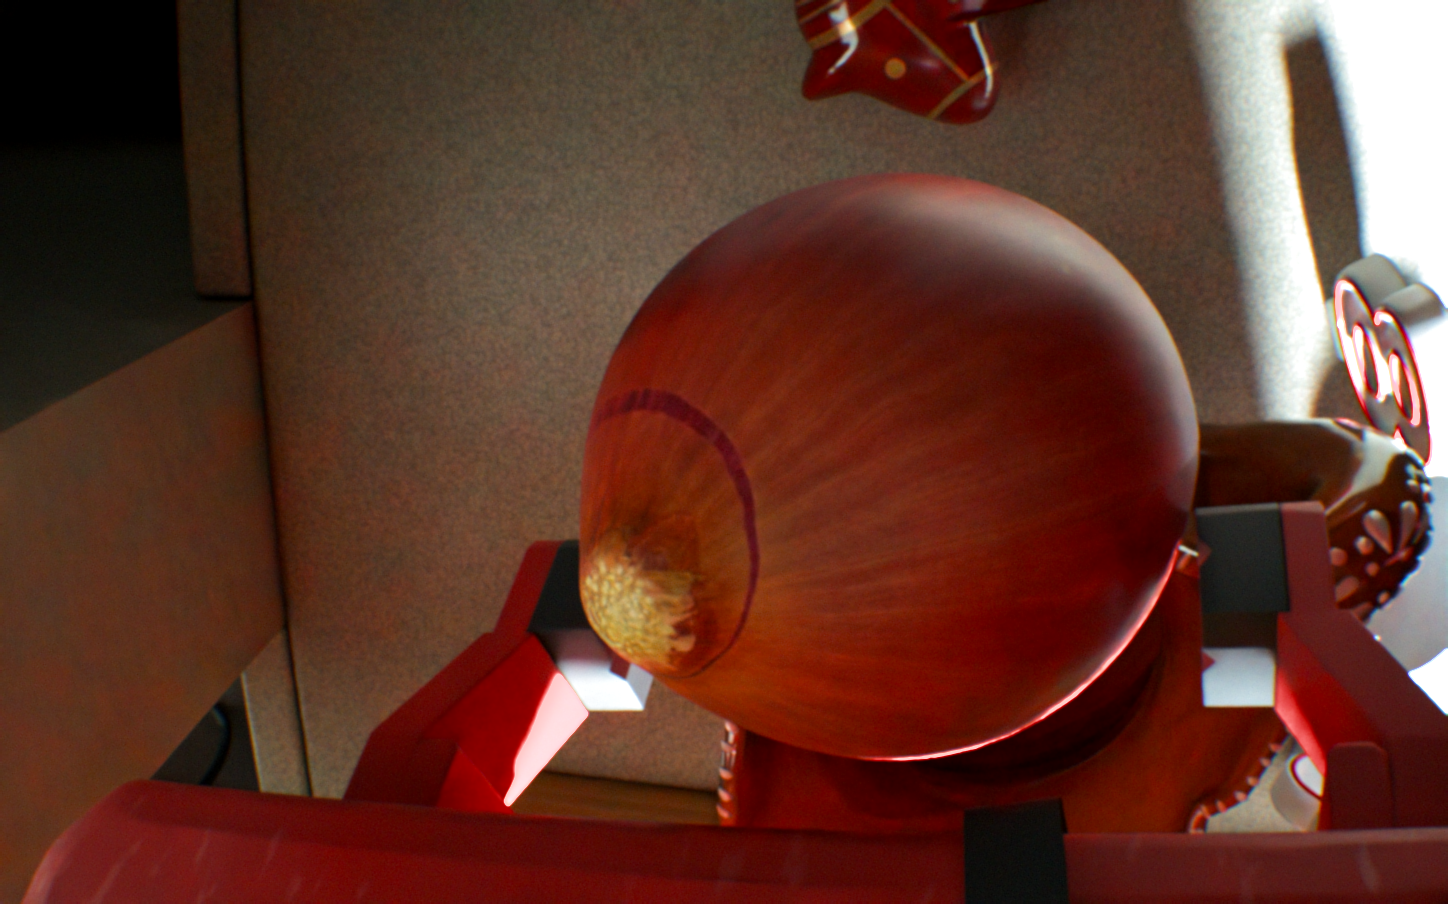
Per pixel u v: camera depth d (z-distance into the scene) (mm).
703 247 140
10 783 253
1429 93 314
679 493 120
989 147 332
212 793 141
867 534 117
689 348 127
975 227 128
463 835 125
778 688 125
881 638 120
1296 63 315
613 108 338
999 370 118
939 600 118
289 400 376
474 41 334
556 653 158
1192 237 335
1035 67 323
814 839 113
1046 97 326
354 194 352
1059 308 124
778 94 332
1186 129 325
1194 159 327
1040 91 326
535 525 382
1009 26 320
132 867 134
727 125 337
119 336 328
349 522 388
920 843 110
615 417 131
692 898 112
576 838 121
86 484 283
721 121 336
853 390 118
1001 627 121
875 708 127
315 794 427
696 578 118
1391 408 304
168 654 326
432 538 387
